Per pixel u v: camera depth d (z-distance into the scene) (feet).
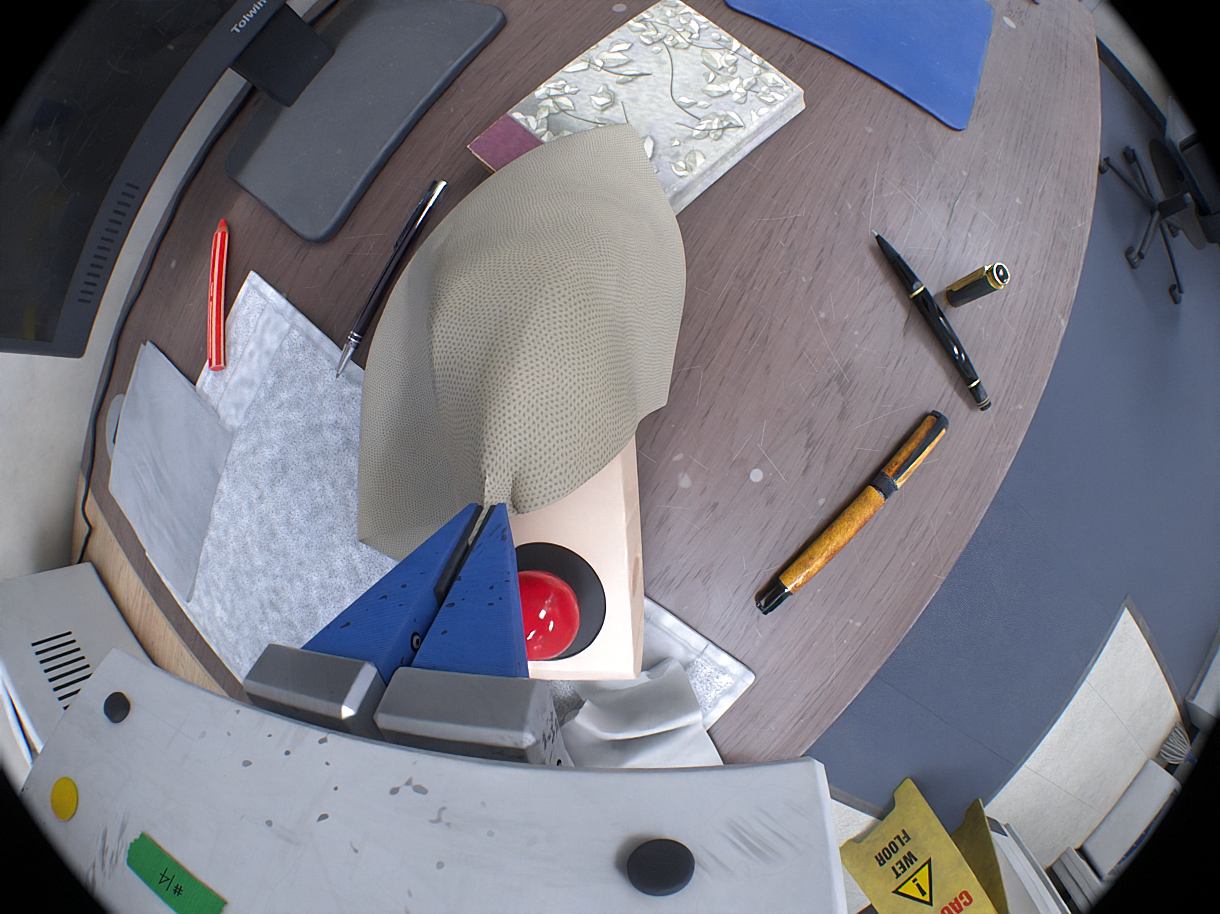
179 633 1.107
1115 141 2.410
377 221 0.962
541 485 0.414
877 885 2.467
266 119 0.964
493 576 0.307
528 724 0.190
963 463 0.811
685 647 0.883
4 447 0.842
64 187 0.411
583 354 0.461
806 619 0.864
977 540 2.959
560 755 0.224
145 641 1.275
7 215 0.292
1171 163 2.090
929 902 1.915
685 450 0.888
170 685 0.172
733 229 0.863
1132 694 2.561
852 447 0.845
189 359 1.059
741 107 0.789
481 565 0.319
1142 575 2.607
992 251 0.781
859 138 0.816
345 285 0.975
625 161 0.772
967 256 0.792
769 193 0.850
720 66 0.785
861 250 0.829
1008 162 0.756
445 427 0.499
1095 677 2.706
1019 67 0.714
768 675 0.876
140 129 0.511
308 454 0.983
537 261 0.488
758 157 0.850
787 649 0.870
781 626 0.871
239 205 1.027
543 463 0.418
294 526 0.995
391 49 0.906
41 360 0.938
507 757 0.188
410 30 0.899
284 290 1.001
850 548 0.849
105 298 1.147
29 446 0.990
